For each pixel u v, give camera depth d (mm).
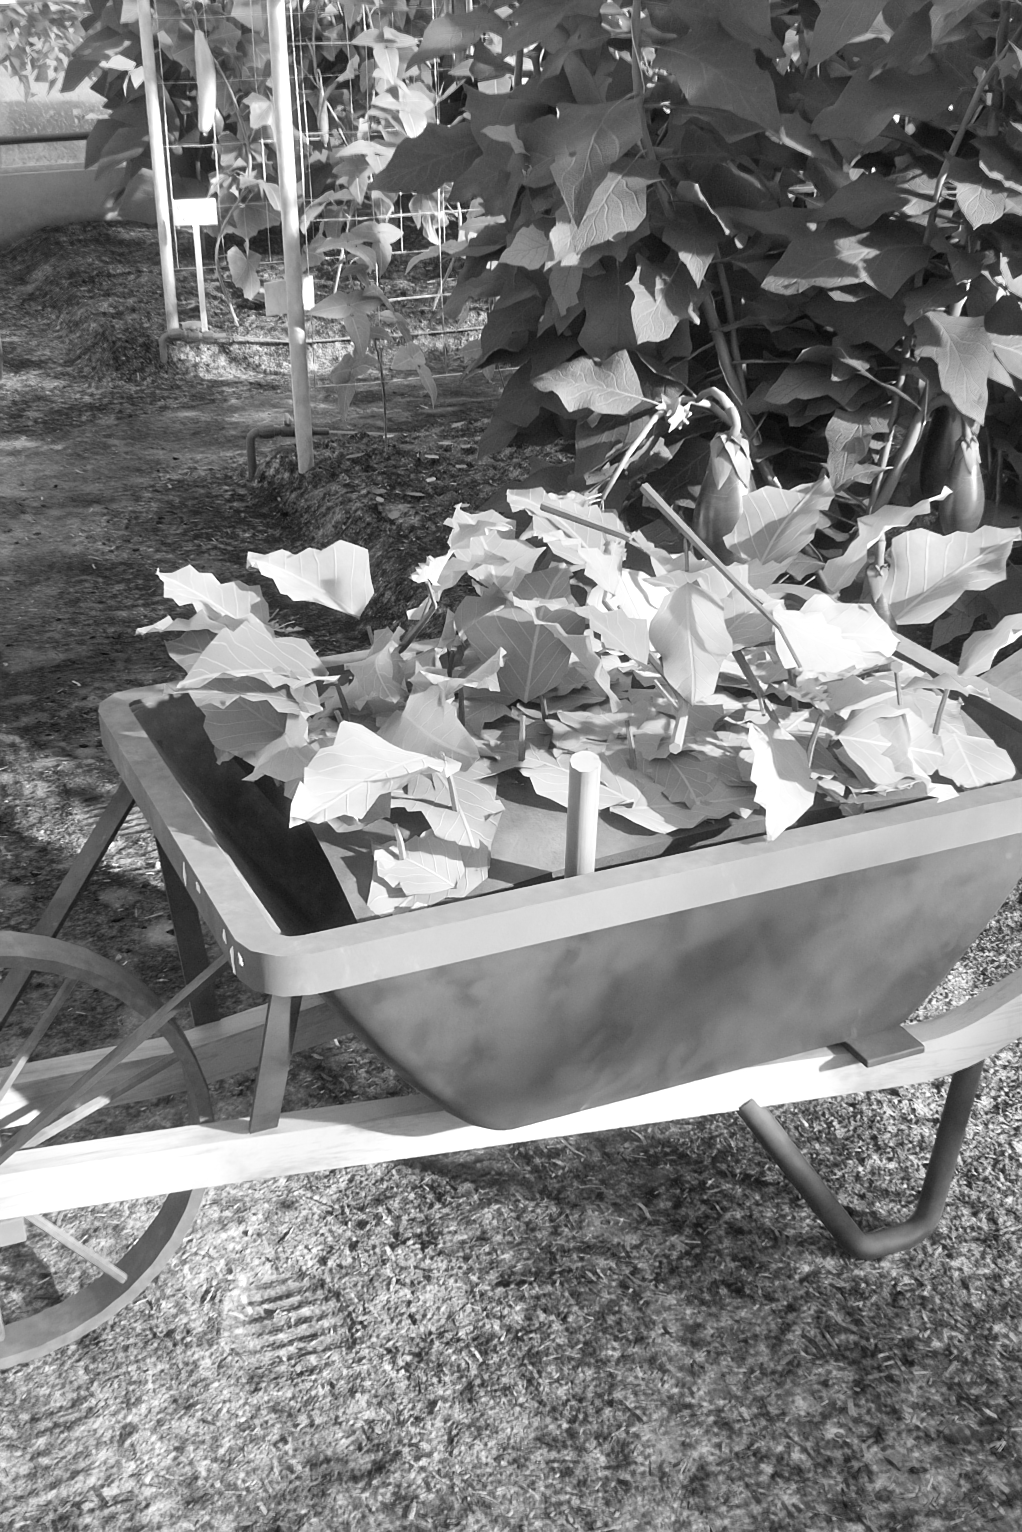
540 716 1616
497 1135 1604
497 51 3757
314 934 1322
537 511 1875
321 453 4085
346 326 3845
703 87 1966
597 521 1831
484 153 2274
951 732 1627
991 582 1648
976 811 1488
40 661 3226
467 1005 1419
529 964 1421
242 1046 1711
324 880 1834
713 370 2198
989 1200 1811
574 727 1579
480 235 2608
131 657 3236
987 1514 1450
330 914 1835
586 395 2099
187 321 5608
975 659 1575
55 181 7515
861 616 1565
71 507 4105
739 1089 1639
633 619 1517
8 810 2679
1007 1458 1501
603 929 1431
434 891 1404
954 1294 1688
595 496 2089
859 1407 1560
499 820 1484
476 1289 1708
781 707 1629
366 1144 1580
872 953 1578
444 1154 1904
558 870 1439
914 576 1692
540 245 2142
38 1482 1506
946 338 2047
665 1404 1572
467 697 1634
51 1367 1630
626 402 2099
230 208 5511
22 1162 1507
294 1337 1659
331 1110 1587
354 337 3847
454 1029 1428
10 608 3488
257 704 1548
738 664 1550
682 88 1961
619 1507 1467
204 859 1433
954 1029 1670
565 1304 1690
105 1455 1531
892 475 2162
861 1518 1450
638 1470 1506
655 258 2220
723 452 2064
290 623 3376
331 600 1745
